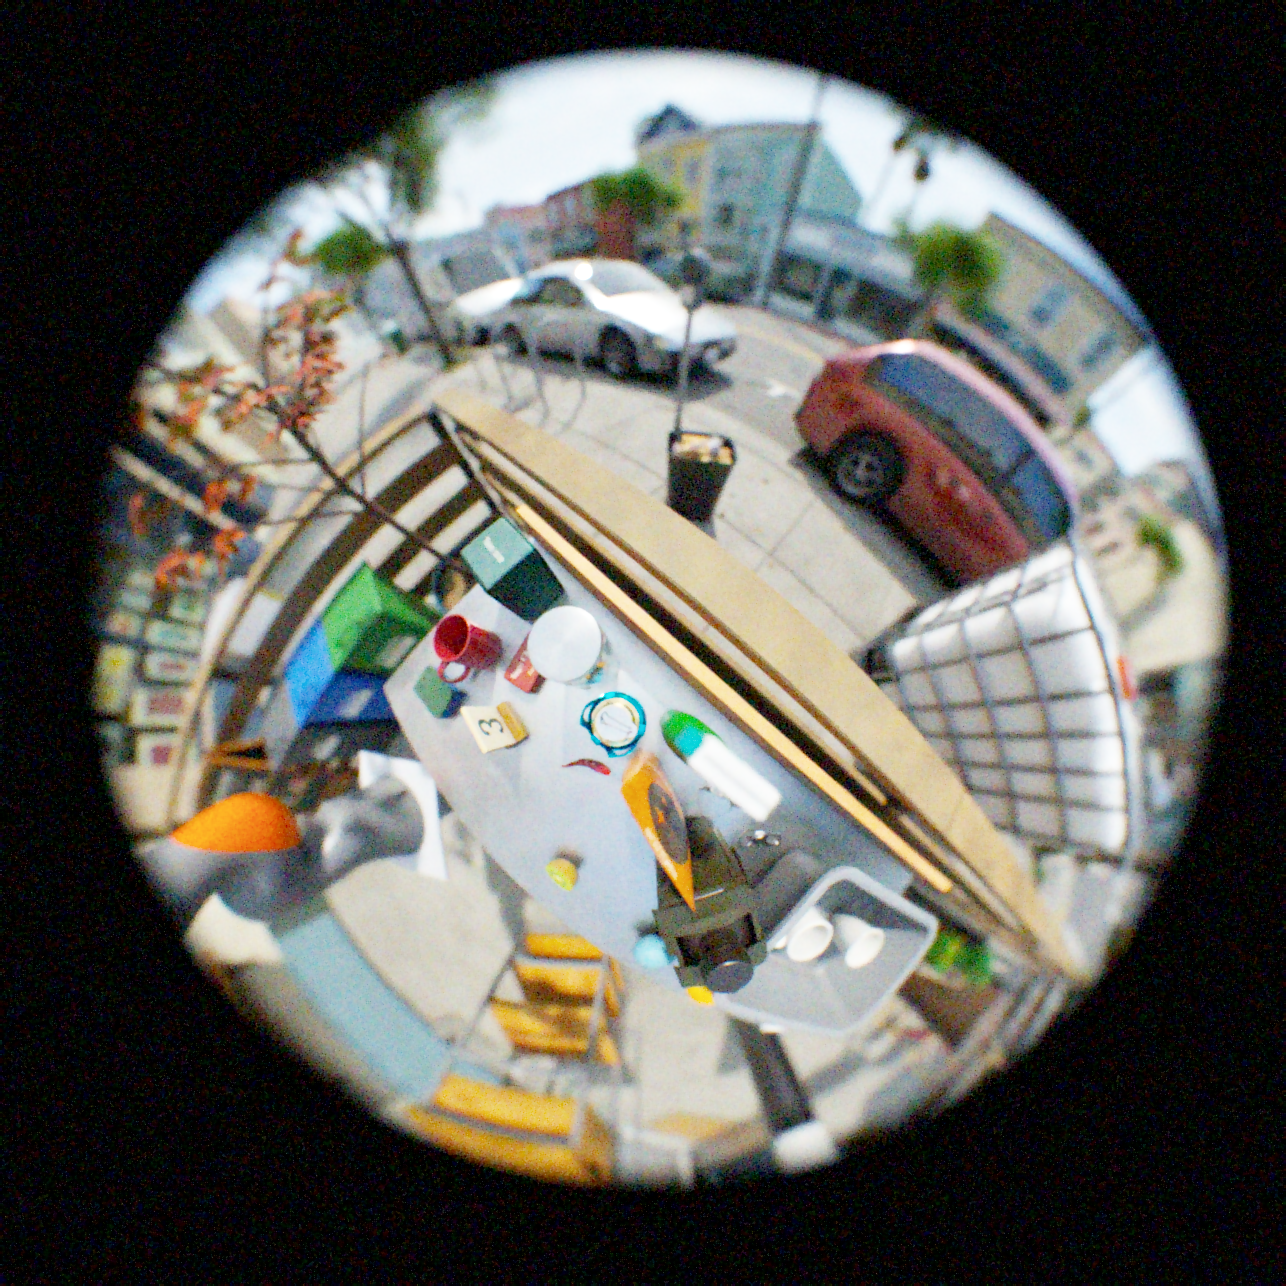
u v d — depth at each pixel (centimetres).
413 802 40.9
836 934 22.2
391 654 78.1
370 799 32.7
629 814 34.7
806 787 36.4
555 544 39.7
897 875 28.5
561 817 33.8
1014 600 42.5
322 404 24.7
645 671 42.5
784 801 35.7
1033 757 34.2
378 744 94.7
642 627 35.7
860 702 32.6
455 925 69.5
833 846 32.3
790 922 18.3
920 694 85.6
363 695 73.0
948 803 25.9
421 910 69.0
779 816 34.8
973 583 90.7
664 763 37.7
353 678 66.1
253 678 42.4
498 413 54.6
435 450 76.8
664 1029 50.6
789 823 34.3
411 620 82.3
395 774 43.9
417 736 35.9
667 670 42.7
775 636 35.7
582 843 32.5
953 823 24.4
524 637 43.5
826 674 34.0
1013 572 61.8
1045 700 31.2
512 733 36.0
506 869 29.5
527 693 38.0
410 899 70.3
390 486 70.3
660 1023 52.9
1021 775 37.6
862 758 31.1
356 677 67.7
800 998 15.2
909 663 89.6
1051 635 29.7
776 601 37.5
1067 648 25.5
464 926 70.4
